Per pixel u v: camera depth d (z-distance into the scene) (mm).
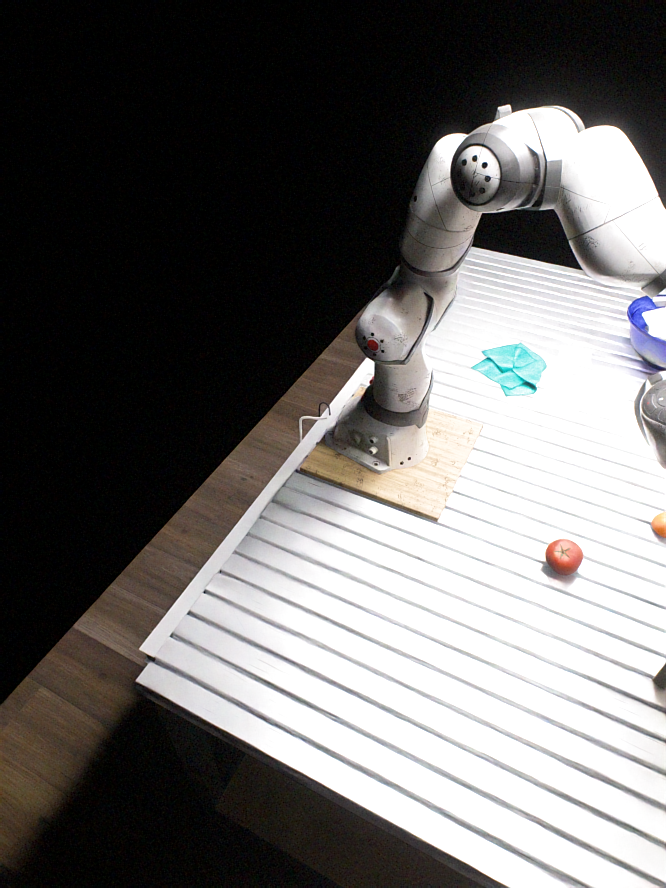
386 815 817
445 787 842
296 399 2713
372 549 1132
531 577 1089
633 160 716
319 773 854
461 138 854
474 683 949
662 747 881
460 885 1235
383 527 1170
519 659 977
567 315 1719
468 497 1235
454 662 973
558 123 783
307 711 916
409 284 1043
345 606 1045
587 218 736
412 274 1050
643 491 1239
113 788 1574
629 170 712
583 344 1619
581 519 1197
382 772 855
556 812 820
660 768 862
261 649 1001
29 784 1580
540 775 853
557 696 946
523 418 1400
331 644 995
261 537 1152
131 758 1627
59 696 1746
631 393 1467
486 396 1463
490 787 842
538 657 988
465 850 788
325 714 925
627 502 1217
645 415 728
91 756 1630
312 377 2828
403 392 1144
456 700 929
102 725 1688
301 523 1176
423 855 1272
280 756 870
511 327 1683
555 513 1196
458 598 1066
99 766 1612
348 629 1023
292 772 866
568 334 1649
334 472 1256
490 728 911
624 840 797
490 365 1539
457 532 1174
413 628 1017
